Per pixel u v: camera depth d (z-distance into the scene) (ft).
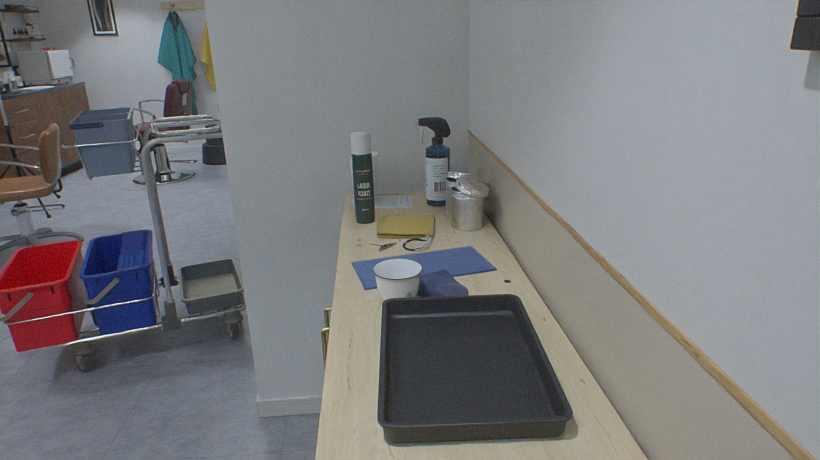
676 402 2.013
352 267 3.973
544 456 2.187
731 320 1.682
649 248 2.160
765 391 1.549
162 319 7.936
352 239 4.501
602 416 2.400
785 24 1.405
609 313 2.556
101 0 20.188
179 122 7.946
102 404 7.159
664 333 2.073
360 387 2.641
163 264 7.708
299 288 6.346
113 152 7.169
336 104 5.708
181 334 8.772
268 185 5.929
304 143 5.813
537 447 2.235
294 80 5.599
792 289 1.428
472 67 5.530
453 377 2.679
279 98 5.645
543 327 3.116
